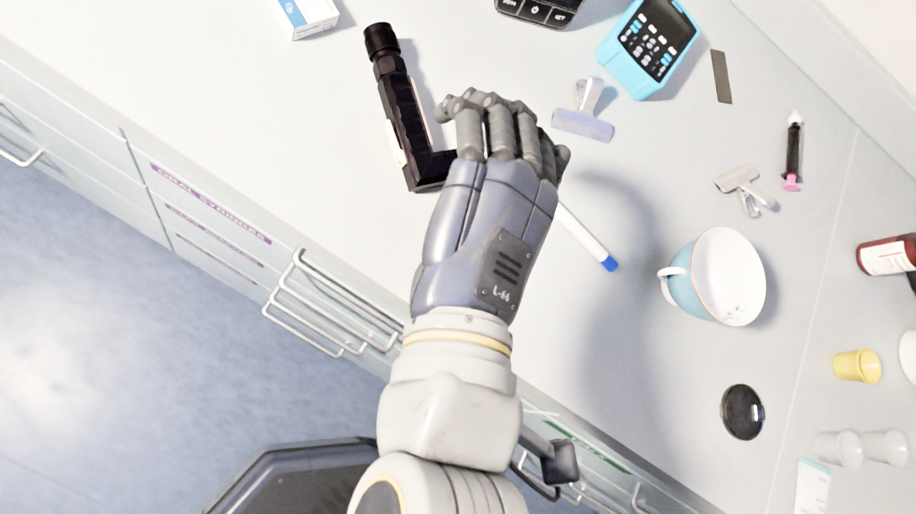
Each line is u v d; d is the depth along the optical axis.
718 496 0.556
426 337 0.264
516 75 0.565
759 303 0.542
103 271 1.153
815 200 0.722
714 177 0.653
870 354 0.654
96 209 1.172
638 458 0.540
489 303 0.279
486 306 0.279
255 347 1.241
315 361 1.288
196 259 1.051
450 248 0.277
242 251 0.774
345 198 0.463
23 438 1.043
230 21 0.455
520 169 0.293
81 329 1.116
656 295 0.579
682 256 0.535
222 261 0.927
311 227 0.446
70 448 1.069
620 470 0.788
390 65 0.475
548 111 0.572
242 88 0.448
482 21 0.562
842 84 0.758
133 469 1.102
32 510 1.026
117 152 0.641
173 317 1.188
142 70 0.419
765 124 0.713
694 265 0.589
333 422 1.275
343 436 1.278
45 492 1.039
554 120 0.567
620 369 0.540
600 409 0.521
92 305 1.133
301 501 0.988
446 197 0.281
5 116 0.781
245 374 1.221
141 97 0.415
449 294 0.273
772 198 0.639
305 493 0.993
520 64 0.570
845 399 0.664
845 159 0.769
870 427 0.672
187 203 0.688
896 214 0.792
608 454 0.737
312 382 1.275
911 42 0.693
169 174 0.610
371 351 0.967
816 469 0.614
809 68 0.761
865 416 0.672
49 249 1.123
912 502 0.674
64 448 1.065
